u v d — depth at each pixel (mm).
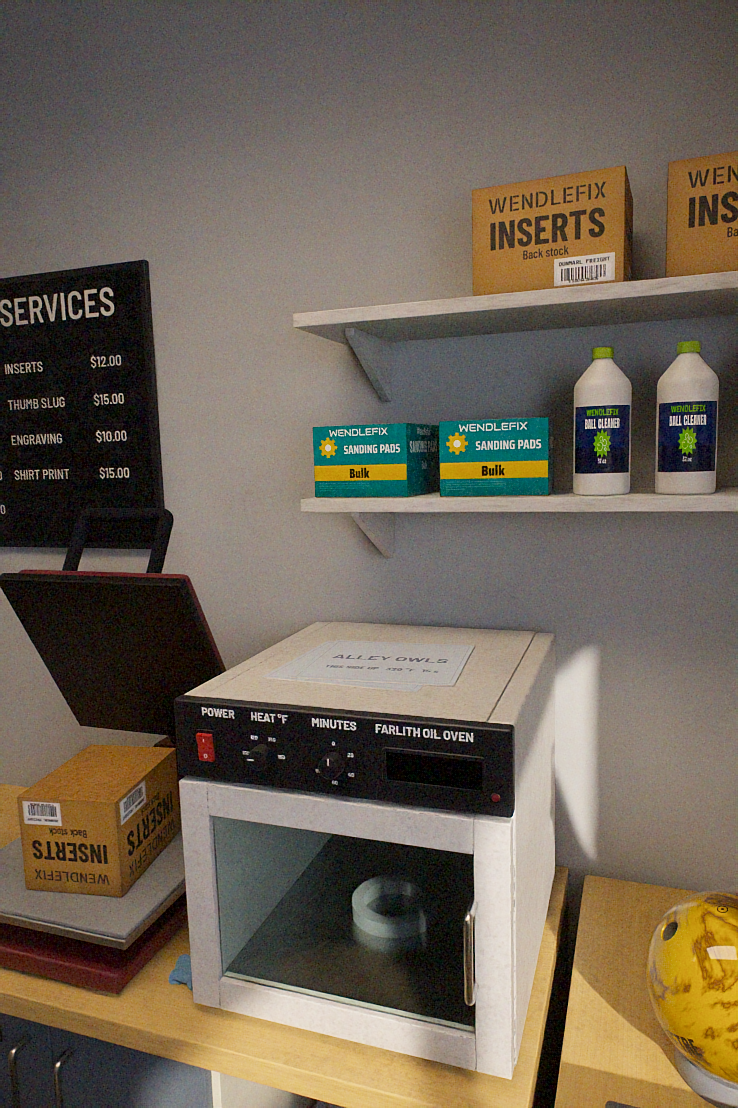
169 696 1409
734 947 887
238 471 1573
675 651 1337
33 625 1396
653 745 1372
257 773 1006
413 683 1062
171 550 1653
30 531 1749
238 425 1558
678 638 1333
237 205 1493
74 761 1342
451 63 1326
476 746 900
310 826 988
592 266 1090
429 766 922
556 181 1093
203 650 1301
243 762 1011
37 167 1632
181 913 1280
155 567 1313
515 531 1401
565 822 1446
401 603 1494
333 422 1489
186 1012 1099
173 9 1482
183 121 1507
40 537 1742
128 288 1577
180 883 1243
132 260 1587
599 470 1133
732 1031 857
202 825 1045
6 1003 1154
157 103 1520
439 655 1203
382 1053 1014
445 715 938
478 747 899
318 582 1547
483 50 1306
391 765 939
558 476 1362
